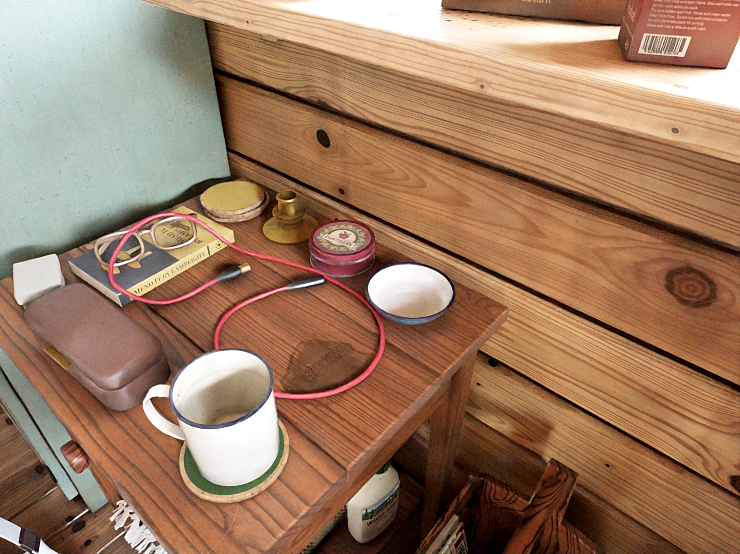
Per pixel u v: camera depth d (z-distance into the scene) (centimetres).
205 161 88.6
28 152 67.5
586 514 75.2
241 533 40.3
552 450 73.6
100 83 70.7
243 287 63.9
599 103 31.3
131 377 47.6
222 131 88.7
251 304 61.5
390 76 62.2
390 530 83.6
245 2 47.8
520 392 72.4
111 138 74.9
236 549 39.4
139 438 46.9
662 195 47.9
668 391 56.9
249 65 78.8
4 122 64.1
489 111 55.6
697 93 28.5
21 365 53.6
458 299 62.6
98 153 74.3
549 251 58.7
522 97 34.3
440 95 58.8
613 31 39.4
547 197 55.9
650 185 48.2
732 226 45.2
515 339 68.5
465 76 36.4
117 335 49.8
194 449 40.2
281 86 76.1
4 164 66.0
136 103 75.5
